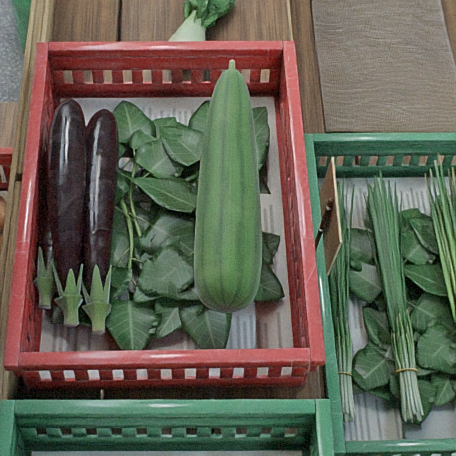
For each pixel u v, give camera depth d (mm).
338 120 1400
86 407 856
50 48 1094
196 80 1141
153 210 1062
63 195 977
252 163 958
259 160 1076
